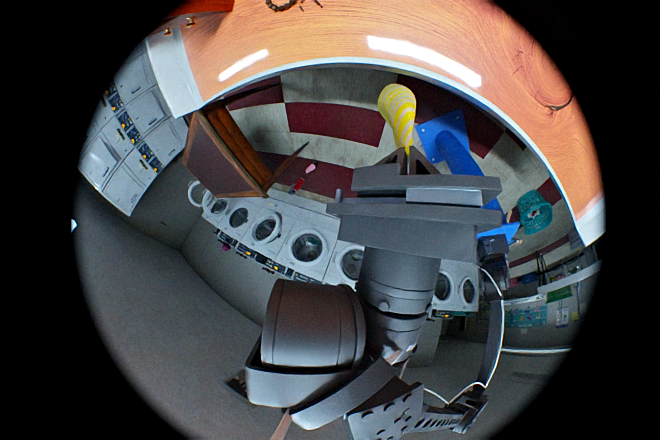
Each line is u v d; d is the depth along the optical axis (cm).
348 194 164.0
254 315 177.5
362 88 61.8
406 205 5.9
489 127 41.7
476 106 37.6
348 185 150.2
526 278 128.8
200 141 45.7
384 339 5.3
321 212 192.0
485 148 54.5
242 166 59.8
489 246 24.0
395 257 6.2
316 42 9.0
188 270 172.6
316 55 11.1
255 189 75.0
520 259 110.3
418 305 5.4
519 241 54.6
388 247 6.3
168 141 84.7
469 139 57.8
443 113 54.6
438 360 148.6
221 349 67.9
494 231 23.7
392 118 13.1
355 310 5.5
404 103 11.5
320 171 144.8
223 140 46.3
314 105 80.9
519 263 119.2
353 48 9.4
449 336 344.7
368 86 59.5
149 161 65.5
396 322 5.3
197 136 42.2
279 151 134.3
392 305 5.6
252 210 185.4
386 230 6.6
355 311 5.4
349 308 5.7
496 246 22.7
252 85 67.2
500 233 22.8
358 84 60.0
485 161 61.5
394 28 5.0
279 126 104.6
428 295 5.5
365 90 62.5
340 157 119.9
